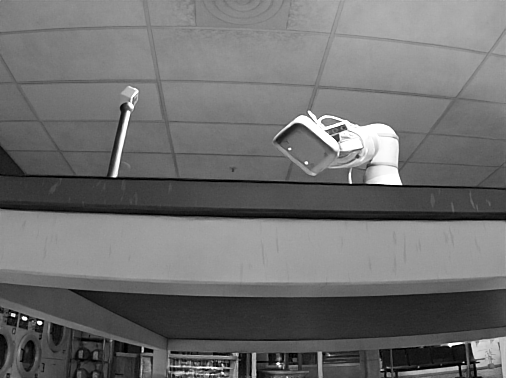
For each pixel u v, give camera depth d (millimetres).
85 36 2694
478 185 4998
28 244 227
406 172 4678
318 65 3040
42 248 227
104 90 3273
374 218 251
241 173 4708
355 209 242
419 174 4724
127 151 4229
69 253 227
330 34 2729
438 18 2533
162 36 2741
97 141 4032
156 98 3400
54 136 3920
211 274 228
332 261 236
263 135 3968
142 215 242
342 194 246
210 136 3980
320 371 3728
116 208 235
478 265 239
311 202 243
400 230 248
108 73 3085
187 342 1332
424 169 4605
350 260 237
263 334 1085
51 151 4191
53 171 4633
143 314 707
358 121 3723
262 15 2565
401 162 4448
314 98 3412
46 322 5237
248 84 3257
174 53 2908
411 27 2632
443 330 1254
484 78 3086
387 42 2784
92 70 3041
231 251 235
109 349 7253
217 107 3544
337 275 232
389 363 7564
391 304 599
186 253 233
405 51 2860
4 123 3664
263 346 1343
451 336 1387
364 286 237
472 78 3092
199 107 3541
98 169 4598
